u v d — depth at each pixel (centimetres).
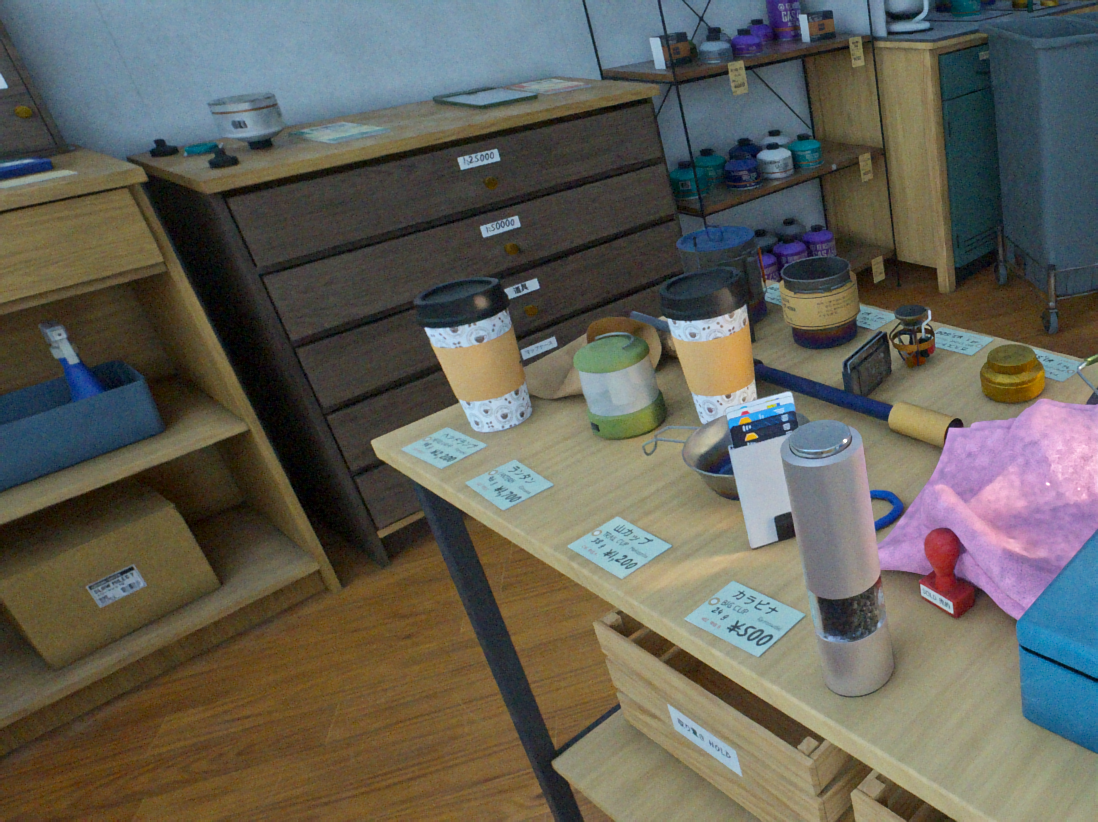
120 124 177.4
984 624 66.9
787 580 72.7
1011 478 77.4
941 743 57.6
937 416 88.1
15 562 156.1
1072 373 101.5
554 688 161.1
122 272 150.7
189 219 171.6
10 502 148.4
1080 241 270.7
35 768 152.0
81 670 159.9
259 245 163.0
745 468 73.0
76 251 143.9
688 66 244.9
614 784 116.6
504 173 195.2
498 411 96.8
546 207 204.4
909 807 100.0
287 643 175.9
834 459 53.1
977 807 53.3
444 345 92.1
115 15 173.4
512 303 203.2
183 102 184.2
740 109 295.9
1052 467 77.5
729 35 286.0
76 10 169.0
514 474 89.4
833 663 60.2
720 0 280.4
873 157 303.3
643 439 94.3
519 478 88.7
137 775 149.4
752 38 256.1
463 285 96.2
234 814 141.4
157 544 168.7
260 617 182.0
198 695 164.9
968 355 107.5
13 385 172.1
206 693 165.2
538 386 105.2
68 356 157.0
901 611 68.7
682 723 111.7
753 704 125.6
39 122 158.6
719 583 72.9
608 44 254.4
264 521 198.7
